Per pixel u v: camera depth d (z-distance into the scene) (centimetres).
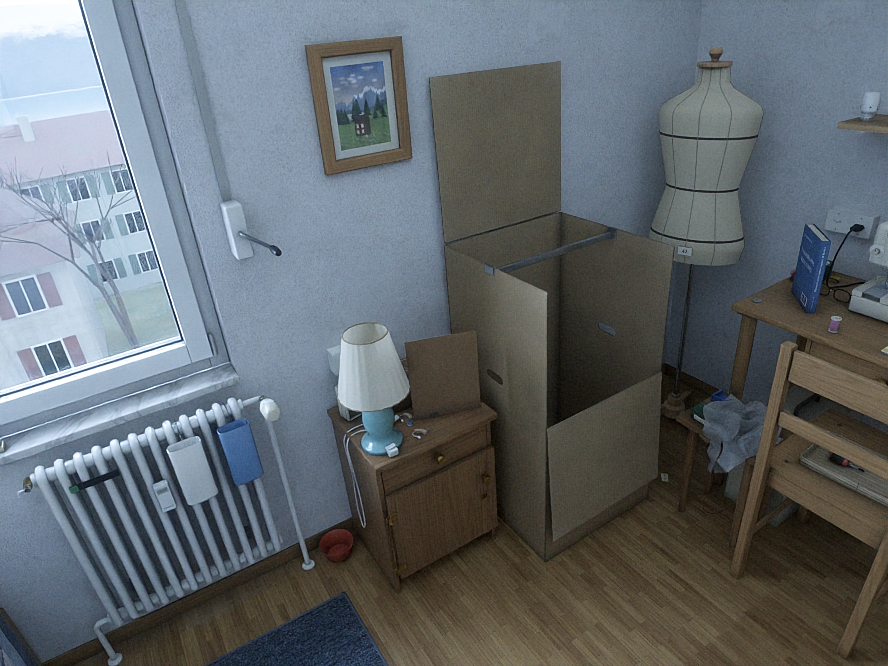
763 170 215.3
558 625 174.0
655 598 179.3
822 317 174.4
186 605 186.8
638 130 220.6
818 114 192.5
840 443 139.2
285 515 196.4
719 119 187.3
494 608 181.1
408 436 171.6
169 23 128.9
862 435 169.5
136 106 135.6
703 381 271.1
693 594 179.2
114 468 158.9
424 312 197.1
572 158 207.8
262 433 180.3
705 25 216.3
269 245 150.5
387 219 177.0
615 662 162.2
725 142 190.4
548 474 177.6
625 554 195.2
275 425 181.8
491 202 191.0
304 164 157.4
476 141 180.1
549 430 169.8
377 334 160.7
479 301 179.0
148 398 158.7
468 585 189.5
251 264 159.4
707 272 250.9
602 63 199.6
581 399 232.7
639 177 230.2
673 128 198.6
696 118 190.8
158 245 149.4
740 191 226.0
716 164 195.4
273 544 186.9
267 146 150.4
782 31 193.6
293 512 188.7
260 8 137.7
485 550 201.7
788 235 214.9
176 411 162.8
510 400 181.7
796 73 194.3
